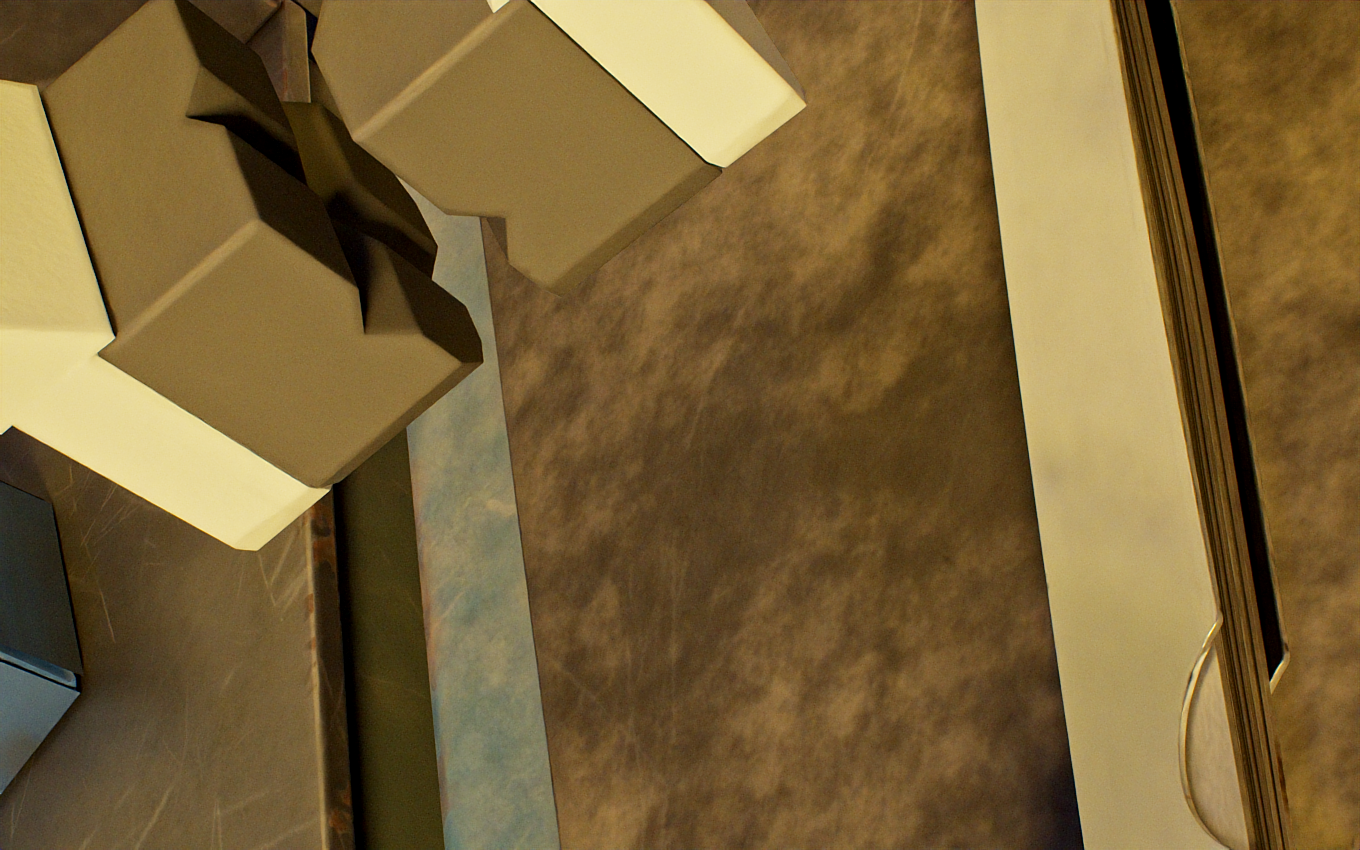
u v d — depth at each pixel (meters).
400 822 0.502
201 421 0.110
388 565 0.551
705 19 0.104
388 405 0.113
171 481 0.111
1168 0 0.230
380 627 0.535
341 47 0.105
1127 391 0.199
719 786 0.234
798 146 0.267
